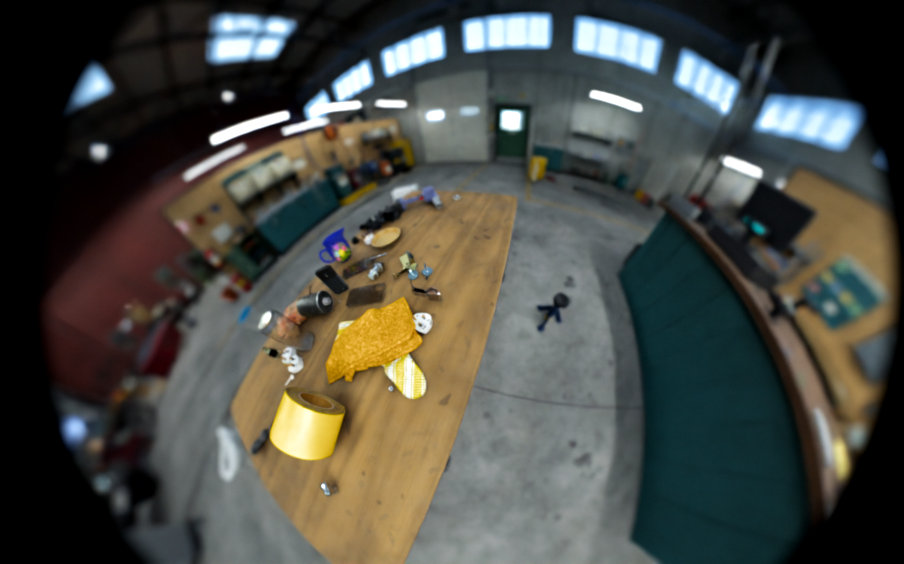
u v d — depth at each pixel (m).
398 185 3.814
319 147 2.440
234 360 0.766
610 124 2.610
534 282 1.415
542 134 3.756
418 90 3.370
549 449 0.580
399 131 4.704
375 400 0.269
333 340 0.362
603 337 0.997
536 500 0.375
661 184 2.446
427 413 0.258
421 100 3.664
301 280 1.641
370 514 0.096
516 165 4.739
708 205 1.771
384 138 4.239
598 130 2.925
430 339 0.369
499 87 2.963
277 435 0.098
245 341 0.964
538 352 1.008
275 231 1.897
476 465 0.567
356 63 2.415
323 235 2.426
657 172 2.503
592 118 2.741
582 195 2.933
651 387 0.593
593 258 1.582
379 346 0.340
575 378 0.846
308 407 0.158
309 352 0.330
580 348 0.977
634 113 1.992
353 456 0.178
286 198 2.044
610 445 0.492
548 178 3.651
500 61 2.297
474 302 0.433
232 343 0.901
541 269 1.514
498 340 1.096
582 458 0.493
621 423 0.562
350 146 3.244
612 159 3.358
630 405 0.619
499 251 0.562
